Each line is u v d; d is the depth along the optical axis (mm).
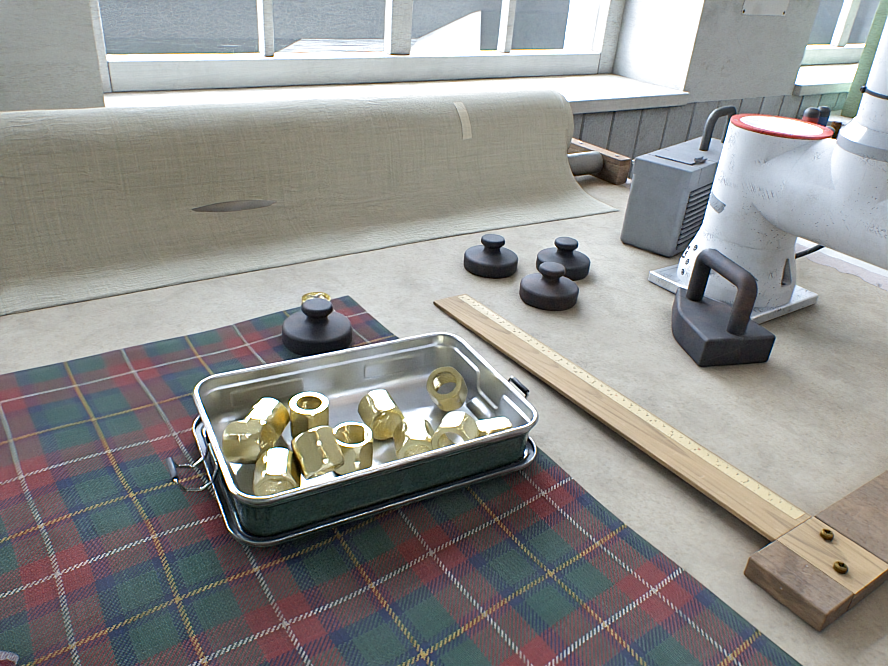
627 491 597
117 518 526
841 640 481
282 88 1602
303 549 513
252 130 1008
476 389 680
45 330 754
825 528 550
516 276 969
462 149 1205
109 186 916
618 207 1268
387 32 1745
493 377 653
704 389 749
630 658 454
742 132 849
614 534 549
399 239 1053
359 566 503
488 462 587
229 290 868
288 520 511
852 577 507
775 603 504
